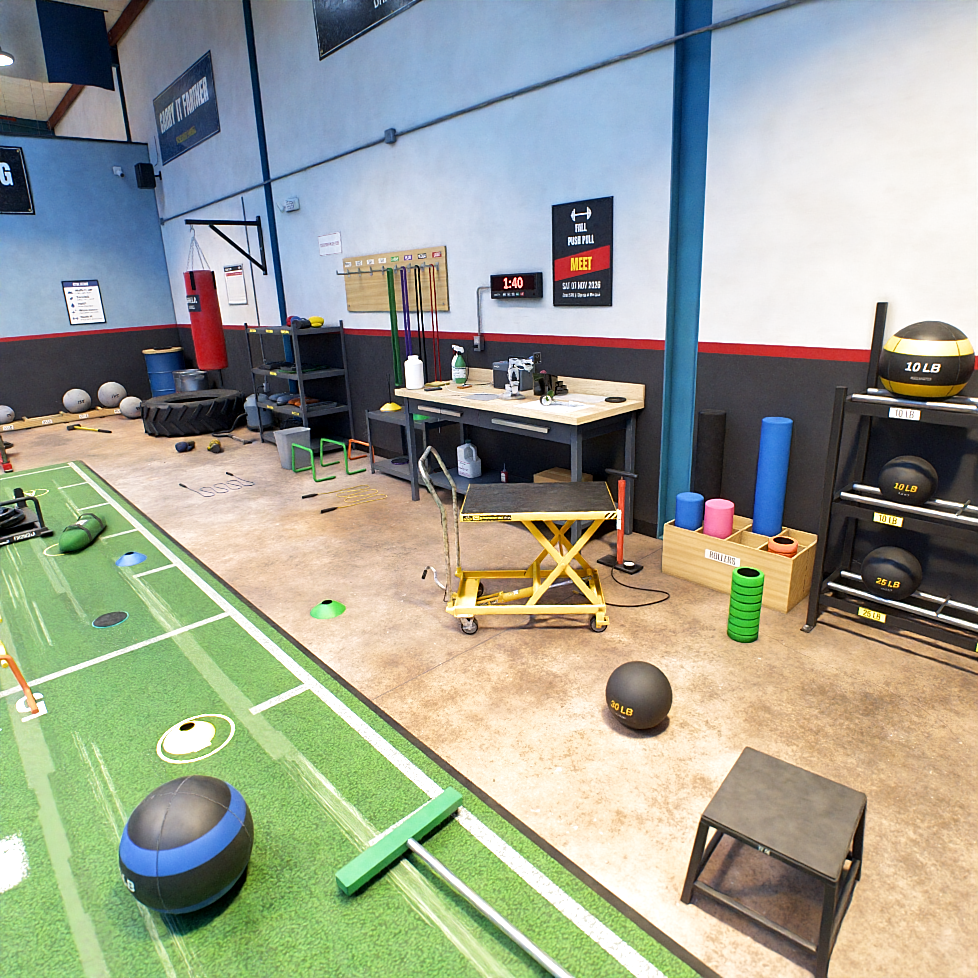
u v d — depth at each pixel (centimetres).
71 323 924.8
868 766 211.7
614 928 160.7
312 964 154.1
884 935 155.0
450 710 251.5
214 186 794.5
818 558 288.9
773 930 151.6
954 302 263.9
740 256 328.0
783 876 173.5
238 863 165.9
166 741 234.8
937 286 267.1
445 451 560.2
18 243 861.5
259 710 253.6
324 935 161.5
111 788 213.5
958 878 168.7
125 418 921.3
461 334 507.2
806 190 296.6
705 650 285.0
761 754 178.9
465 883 175.4
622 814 197.9
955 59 242.7
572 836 190.6
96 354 956.8
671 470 400.1
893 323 283.2
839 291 296.8
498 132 428.8
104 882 177.5
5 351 876.8
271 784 214.3
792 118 293.1
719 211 330.3
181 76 794.0
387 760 224.1
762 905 165.4
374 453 651.2
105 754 230.2
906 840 182.0
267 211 703.6
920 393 249.6
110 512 502.4
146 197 959.1
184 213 887.0
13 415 869.6
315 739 236.0
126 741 237.1
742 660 276.1
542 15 380.2
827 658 274.3
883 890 167.1
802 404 322.6
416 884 175.5
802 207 299.8
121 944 159.3
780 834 152.1
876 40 260.7
